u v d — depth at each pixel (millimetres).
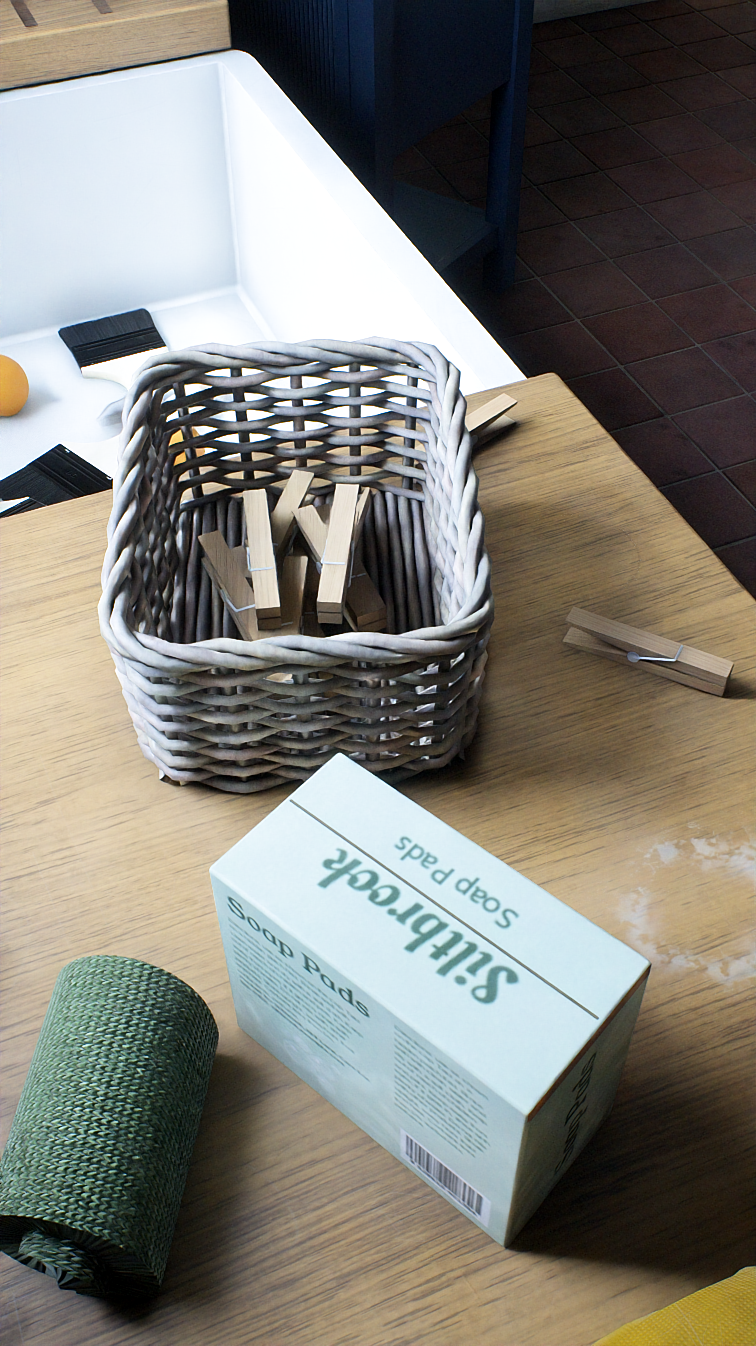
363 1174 437
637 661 582
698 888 510
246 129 1103
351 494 589
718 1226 424
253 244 1183
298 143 1013
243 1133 447
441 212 2395
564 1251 420
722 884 511
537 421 708
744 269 2505
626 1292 411
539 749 557
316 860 400
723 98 2988
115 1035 425
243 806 539
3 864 521
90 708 575
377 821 410
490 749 557
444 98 2031
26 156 1104
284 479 655
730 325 2379
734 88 3028
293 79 1938
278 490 657
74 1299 412
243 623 559
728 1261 417
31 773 551
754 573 1946
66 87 1083
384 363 611
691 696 576
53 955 493
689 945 493
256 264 1193
